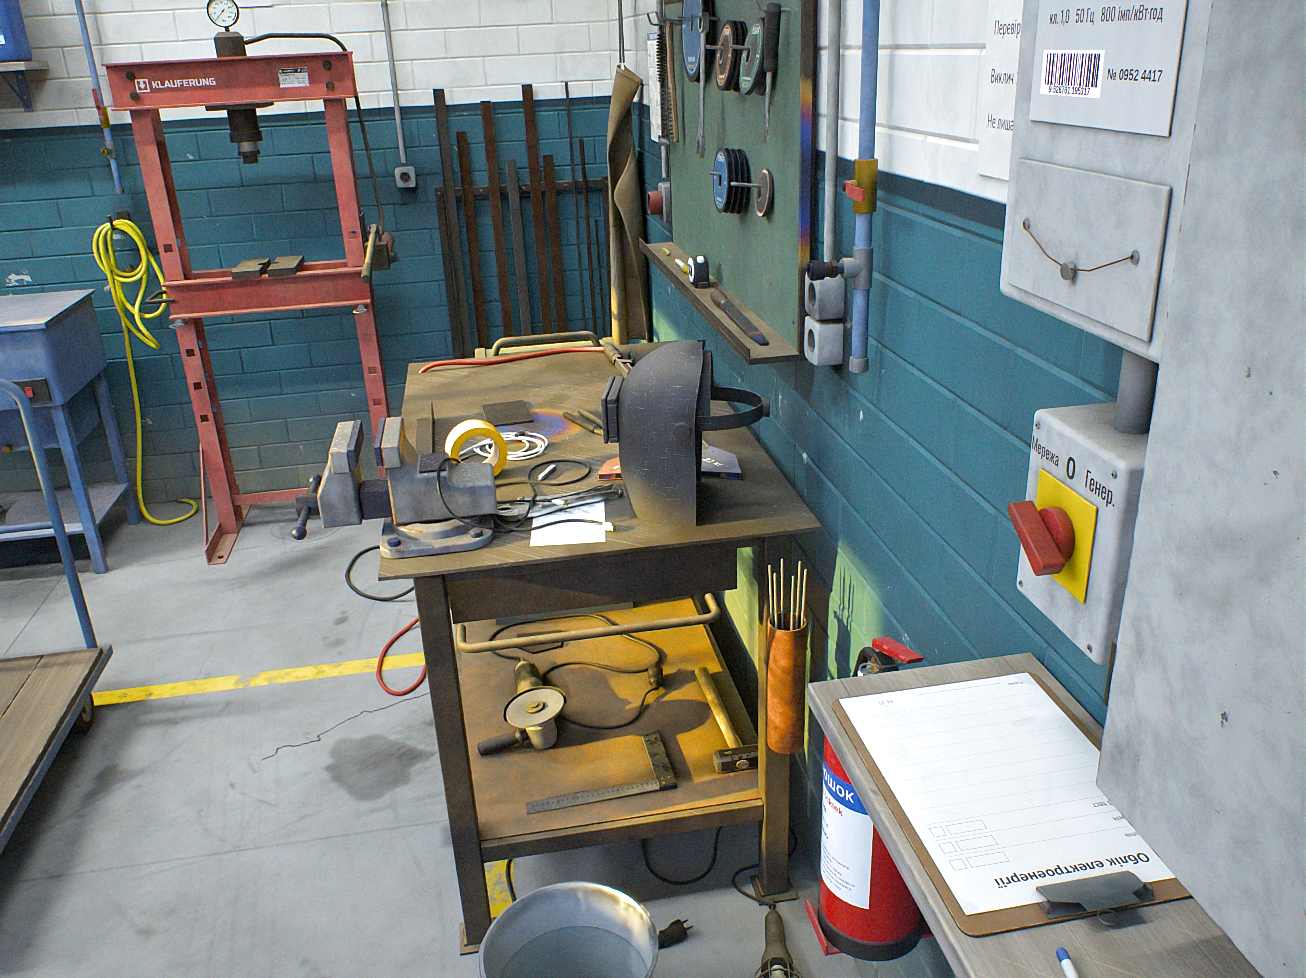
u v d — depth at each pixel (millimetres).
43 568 3665
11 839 2369
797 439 1978
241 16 3585
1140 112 696
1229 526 569
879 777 963
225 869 2258
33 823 2418
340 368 4099
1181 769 633
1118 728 697
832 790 1388
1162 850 661
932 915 823
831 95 1541
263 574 3554
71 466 3450
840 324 1651
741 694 2726
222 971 2002
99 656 2740
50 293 3660
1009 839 881
